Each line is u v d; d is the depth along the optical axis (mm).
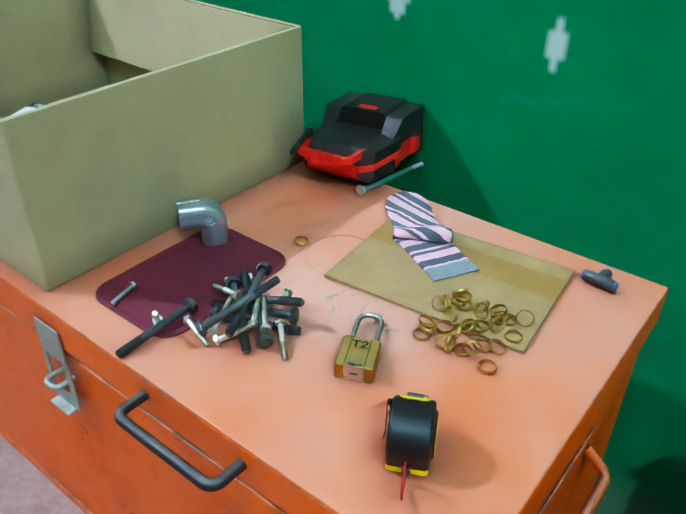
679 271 945
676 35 818
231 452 627
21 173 714
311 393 663
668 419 1062
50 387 816
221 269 832
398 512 553
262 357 705
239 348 716
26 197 729
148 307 769
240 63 906
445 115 1075
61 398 858
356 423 631
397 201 976
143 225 873
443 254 855
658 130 880
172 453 625
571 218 1014
